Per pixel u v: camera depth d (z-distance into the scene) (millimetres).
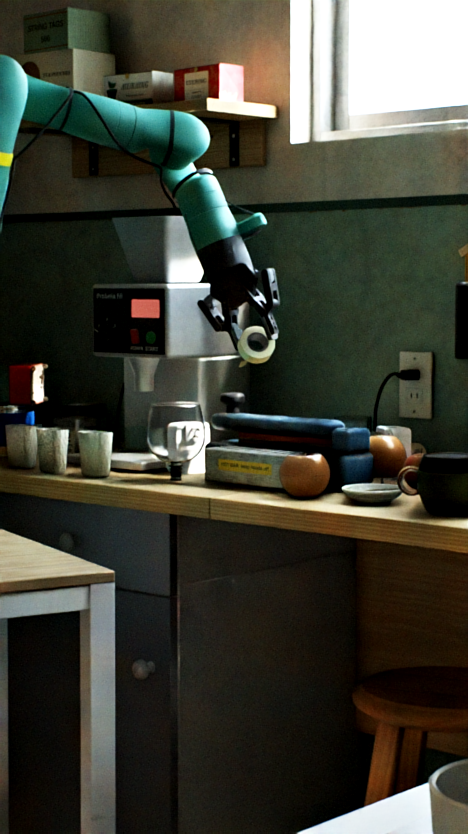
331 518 2392
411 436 2965
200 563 2725
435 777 757
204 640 2742
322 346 3091
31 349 3654
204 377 2970
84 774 2373
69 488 2773
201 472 2883
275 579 2870
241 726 2823
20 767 2958
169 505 2615
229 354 3019
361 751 3080
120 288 2968
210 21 3235
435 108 3015
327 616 2984
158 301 2904
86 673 2353
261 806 2873
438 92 3023
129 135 2468
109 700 2357
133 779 2761
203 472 2885
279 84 3126
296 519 2437
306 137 3147
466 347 2545
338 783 3032
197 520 2714
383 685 2544
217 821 2790
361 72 3139
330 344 3078
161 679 2702
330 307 3073
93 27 3319
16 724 2959
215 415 2822
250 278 2504
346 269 3042
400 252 2957
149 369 2977
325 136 3135
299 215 3110
